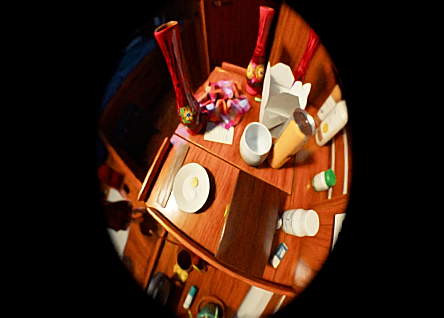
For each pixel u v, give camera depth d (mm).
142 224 424
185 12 902
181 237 221
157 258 372
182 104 247
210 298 311
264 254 174
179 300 313
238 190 220
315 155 313
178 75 196
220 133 345
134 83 1023
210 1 327
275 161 268
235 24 496
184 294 326
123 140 848
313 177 281
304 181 284
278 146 236
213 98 370
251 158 248
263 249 178
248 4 448
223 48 554
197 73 1466
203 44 1176
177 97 237
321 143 311
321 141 307
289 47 296
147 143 1224
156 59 1200
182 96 234
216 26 432
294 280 188
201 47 1218
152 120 1355
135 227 416
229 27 485
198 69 1453
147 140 1240
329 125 262
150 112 1414
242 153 268
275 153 255
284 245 217
